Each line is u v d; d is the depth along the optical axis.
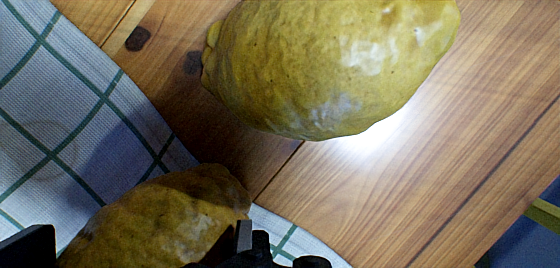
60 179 0.205
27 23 0.191
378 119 0.131
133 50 0.196
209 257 0.142
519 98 0.202
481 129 0.204
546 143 0.206
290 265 0.214
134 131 0.201
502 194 0.210
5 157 0.203
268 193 0.208
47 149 0.202
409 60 0.114
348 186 0.208
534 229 0.831
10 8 0.190
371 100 0.119
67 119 0.200
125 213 0.144
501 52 0.198
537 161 0.208
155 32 0.194
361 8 0.112
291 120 0.133
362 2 0.112
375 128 0.204
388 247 0.214
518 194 0.210
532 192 0.210
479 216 0.212
